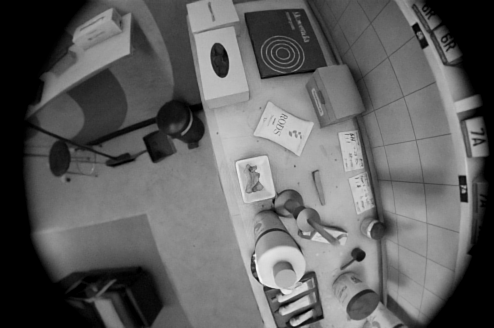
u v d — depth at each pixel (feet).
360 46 1.229
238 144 1.527
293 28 1.486
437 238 0.880
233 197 1.513
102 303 2.628
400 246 1.302
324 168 1.556
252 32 1.466
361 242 1.556
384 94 1.175
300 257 0.774
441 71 0.378
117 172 4.305
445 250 0.798
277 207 1.483
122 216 4.274
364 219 1.563
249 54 1.553
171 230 4.340
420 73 0.794
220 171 1.514
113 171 4.299
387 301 1.496
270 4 1.582
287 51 1.475
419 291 1.020
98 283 2.574
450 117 0.400
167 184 4.369
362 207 1.559
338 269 1.539
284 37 1.479
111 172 4.295
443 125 0.744
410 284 1.147
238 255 4.404
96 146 4.076
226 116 1.528
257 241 0.983
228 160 1.519
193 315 4.284
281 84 1.559
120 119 3.510
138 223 4.296
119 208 4.280
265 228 1.063
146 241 4.292
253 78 1.548
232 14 1.351
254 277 1.389
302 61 1.479
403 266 1.259
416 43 0.729
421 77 0.798
